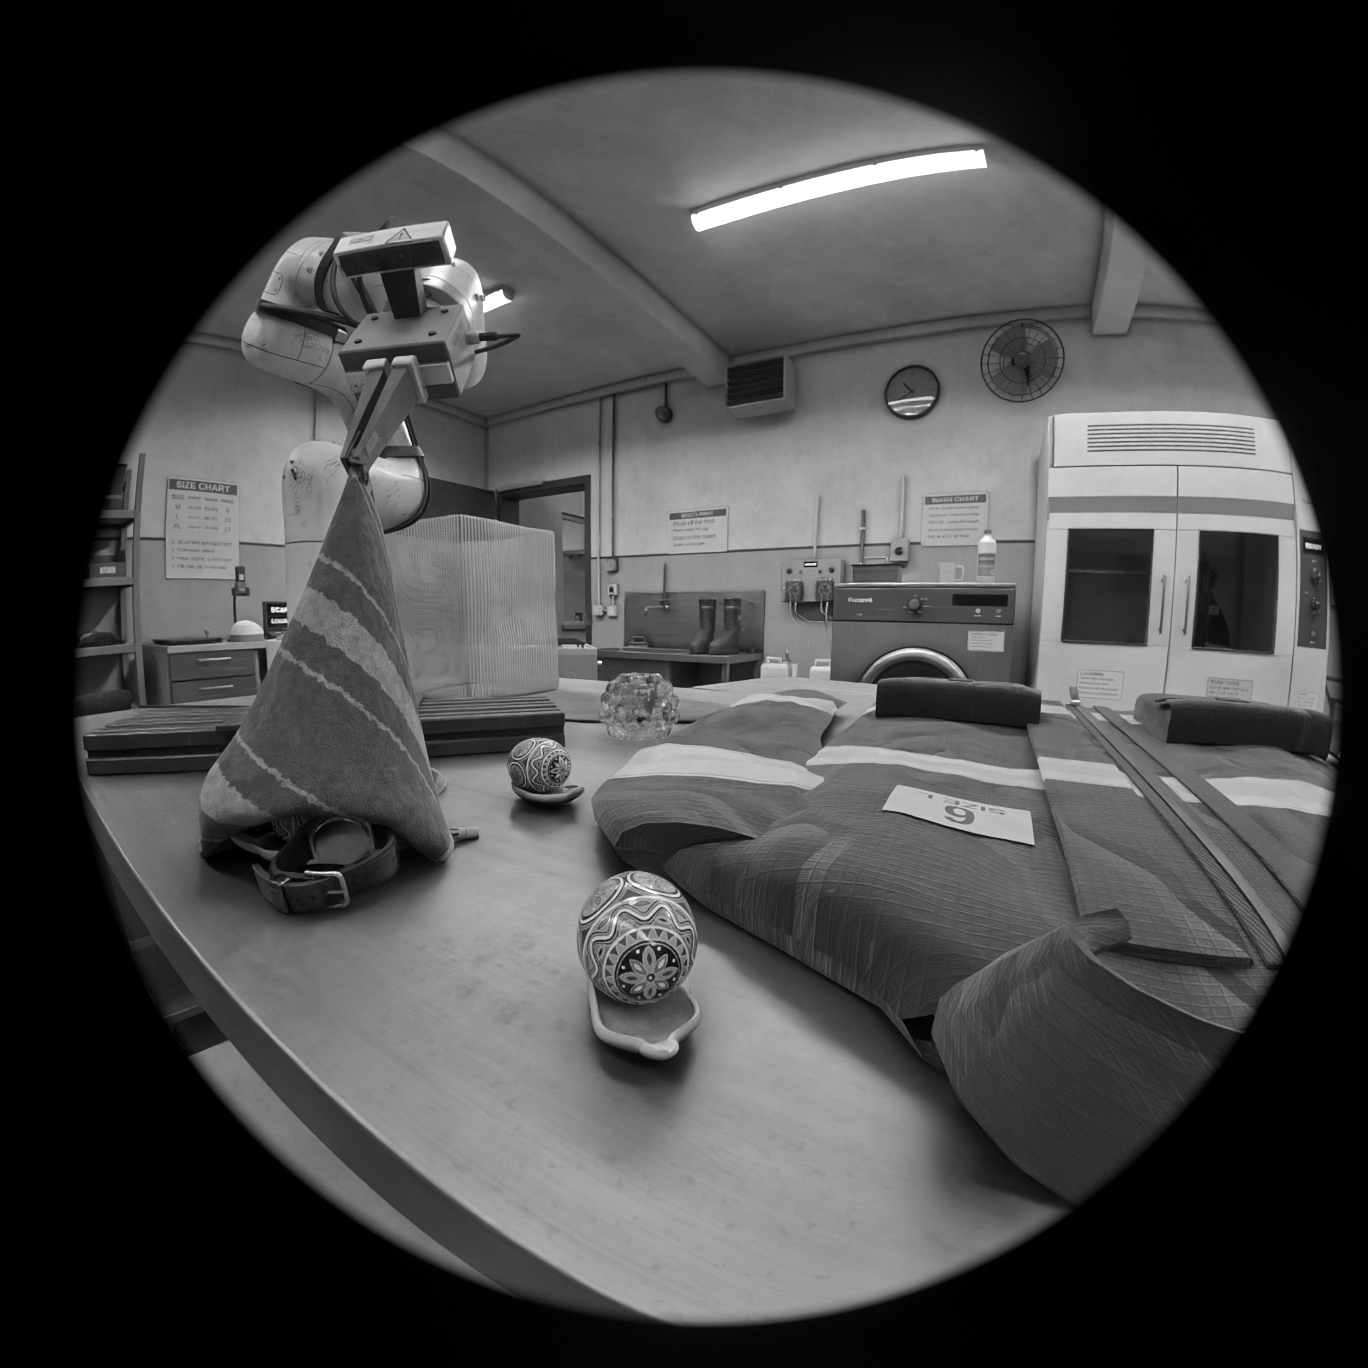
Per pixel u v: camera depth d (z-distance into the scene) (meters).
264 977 0.194
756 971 0.221
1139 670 2.136
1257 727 0.477
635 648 4.070
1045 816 0.314
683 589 3.939
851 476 3.300
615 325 3.106
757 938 0.245
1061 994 0.127
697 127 1.626
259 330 0.494
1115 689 2.188
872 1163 0.132
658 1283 0.099
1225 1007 0.135
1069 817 0.294
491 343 3.276
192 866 0.278
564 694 0.979
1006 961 0.154
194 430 2.735
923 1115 0.147
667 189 1.973
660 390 3.844
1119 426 2.057
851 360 3.208
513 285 2.645
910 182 1.848
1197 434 1.915
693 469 3.794
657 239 2.306
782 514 3.532
